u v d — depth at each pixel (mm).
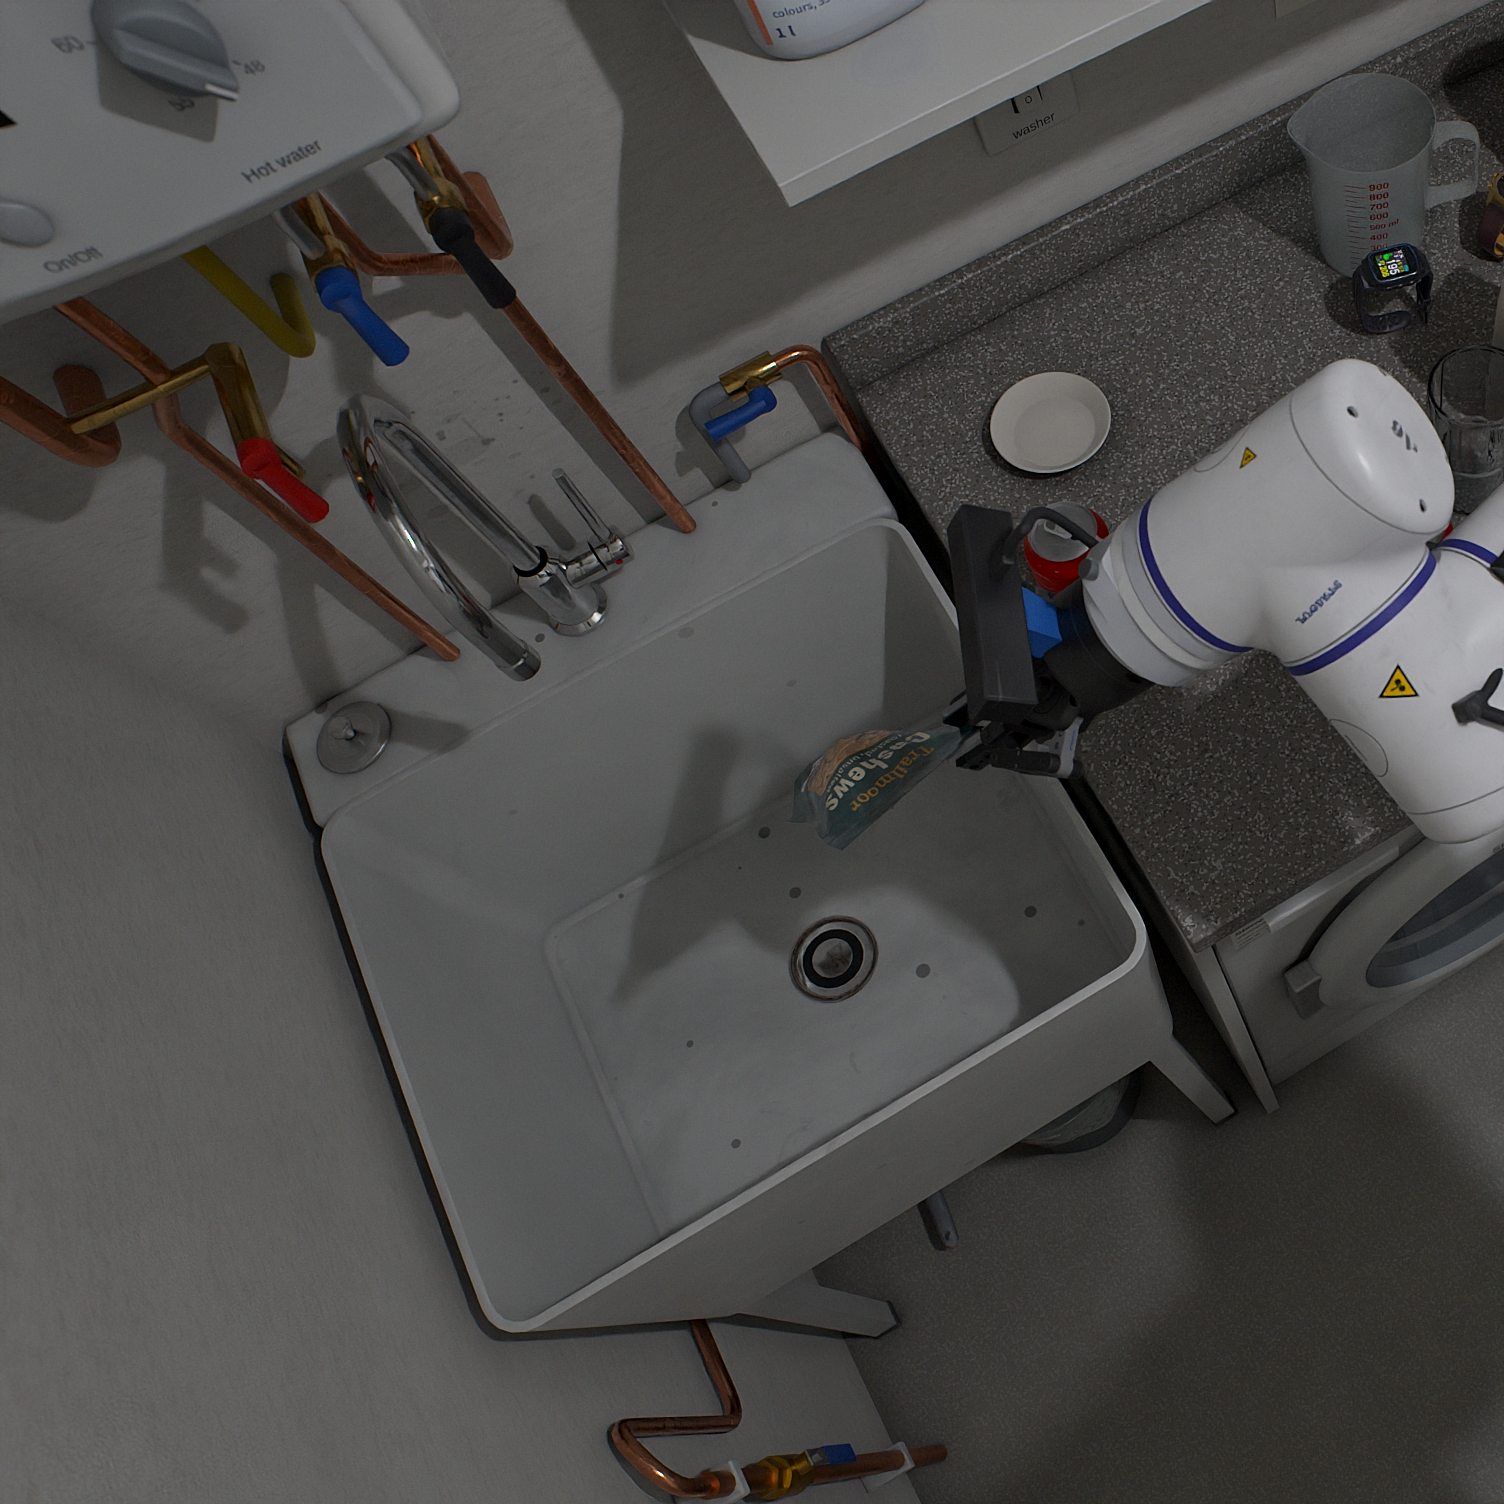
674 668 1291
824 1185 1142
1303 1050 1830
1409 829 1313
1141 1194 1886
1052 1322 1833
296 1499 798
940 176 1172
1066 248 1284
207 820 1096
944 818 1506
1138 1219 1874
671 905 1489
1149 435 1249
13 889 858
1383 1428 1762
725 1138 1394
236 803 1152
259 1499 775
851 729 1496
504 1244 1107
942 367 1291
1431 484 721
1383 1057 1933
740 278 1147
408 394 1063
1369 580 730
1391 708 753
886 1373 1822
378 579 1184
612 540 1212
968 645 778
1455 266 1296
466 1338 1049
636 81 968
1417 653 743
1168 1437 1774
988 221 1236
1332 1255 1842
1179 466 1235
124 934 927
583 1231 1231
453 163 856
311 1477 818
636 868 1485
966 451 1254
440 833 1291
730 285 1147
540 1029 1372
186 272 902
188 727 1142
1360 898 1370
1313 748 1127
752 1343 1558
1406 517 699
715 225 1095
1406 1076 1922
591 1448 1126
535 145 964
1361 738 775
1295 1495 1740
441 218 784
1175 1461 1763
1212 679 1155
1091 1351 1817
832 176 822
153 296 903
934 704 1538
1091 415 1253
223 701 1191
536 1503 1012
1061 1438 1781
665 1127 1401
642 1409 1243
